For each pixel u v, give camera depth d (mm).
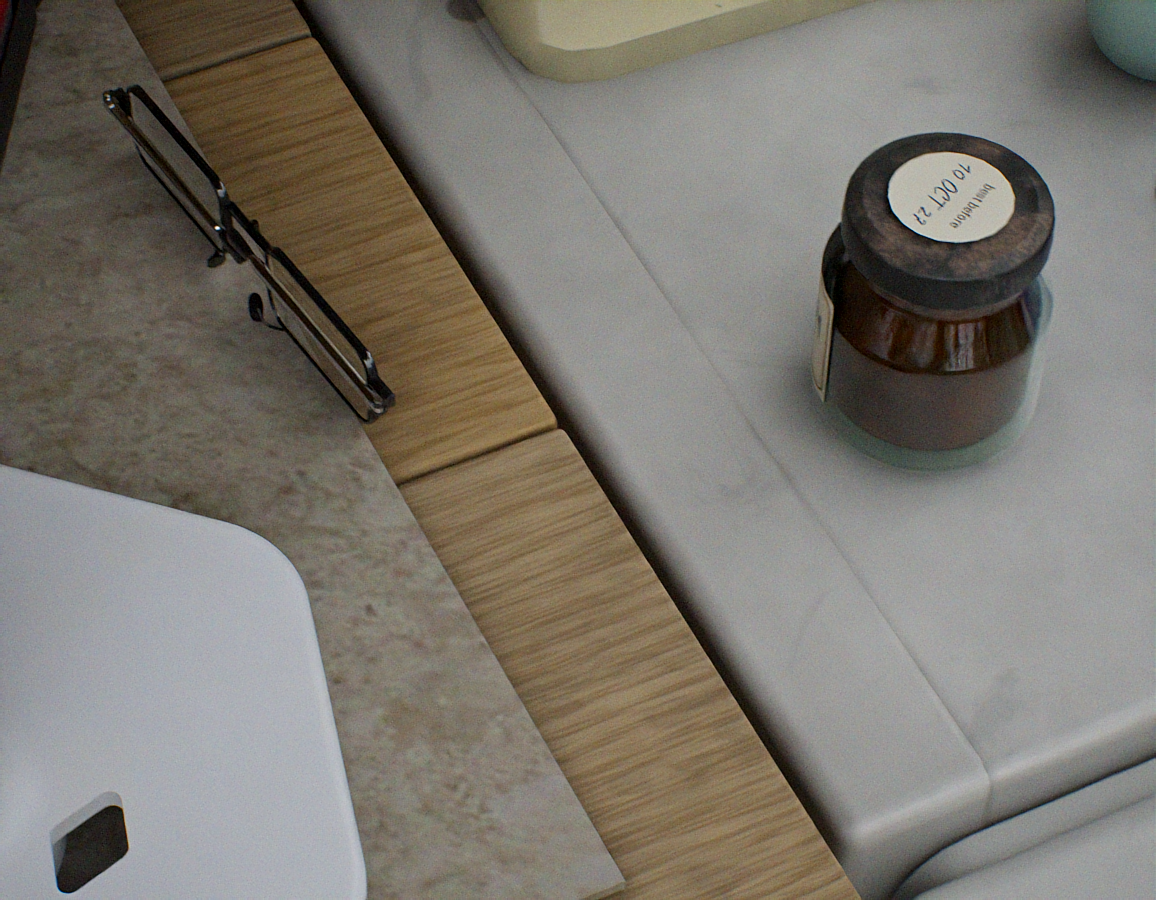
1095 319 810
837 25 881
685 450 780
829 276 759
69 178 790
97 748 651
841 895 663
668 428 784
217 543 687
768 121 856
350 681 692
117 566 682
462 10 883
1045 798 736
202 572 681
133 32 832
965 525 766
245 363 751
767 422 786
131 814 641
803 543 761
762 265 821
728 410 788
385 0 885
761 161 846
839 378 770
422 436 743
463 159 844
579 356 799
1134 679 737
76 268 770
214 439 736
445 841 665
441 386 753
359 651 697
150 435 736
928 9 886
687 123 855
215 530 689
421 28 877
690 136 851
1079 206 836
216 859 634
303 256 780
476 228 828
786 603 750
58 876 658
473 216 831
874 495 771
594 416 787
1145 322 810
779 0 871
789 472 776
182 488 726
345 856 635
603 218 831
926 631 745
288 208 791
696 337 805
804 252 824
